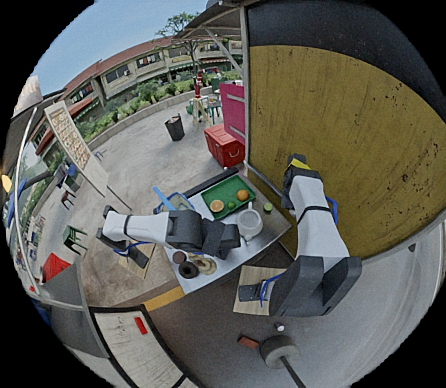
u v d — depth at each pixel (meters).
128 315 0.482
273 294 0.156
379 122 0.176
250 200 0.698
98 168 1.152
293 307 0.108
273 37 0.262
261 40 0.305
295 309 0.111
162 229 0.225
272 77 0.406
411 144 0.103
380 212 0.260
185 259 0.536
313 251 0.121
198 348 0.638
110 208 0.242
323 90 0.280
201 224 0.264
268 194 0.926
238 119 0.788
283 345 0.509
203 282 0.472
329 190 0.458
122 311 0.458
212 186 0.792
